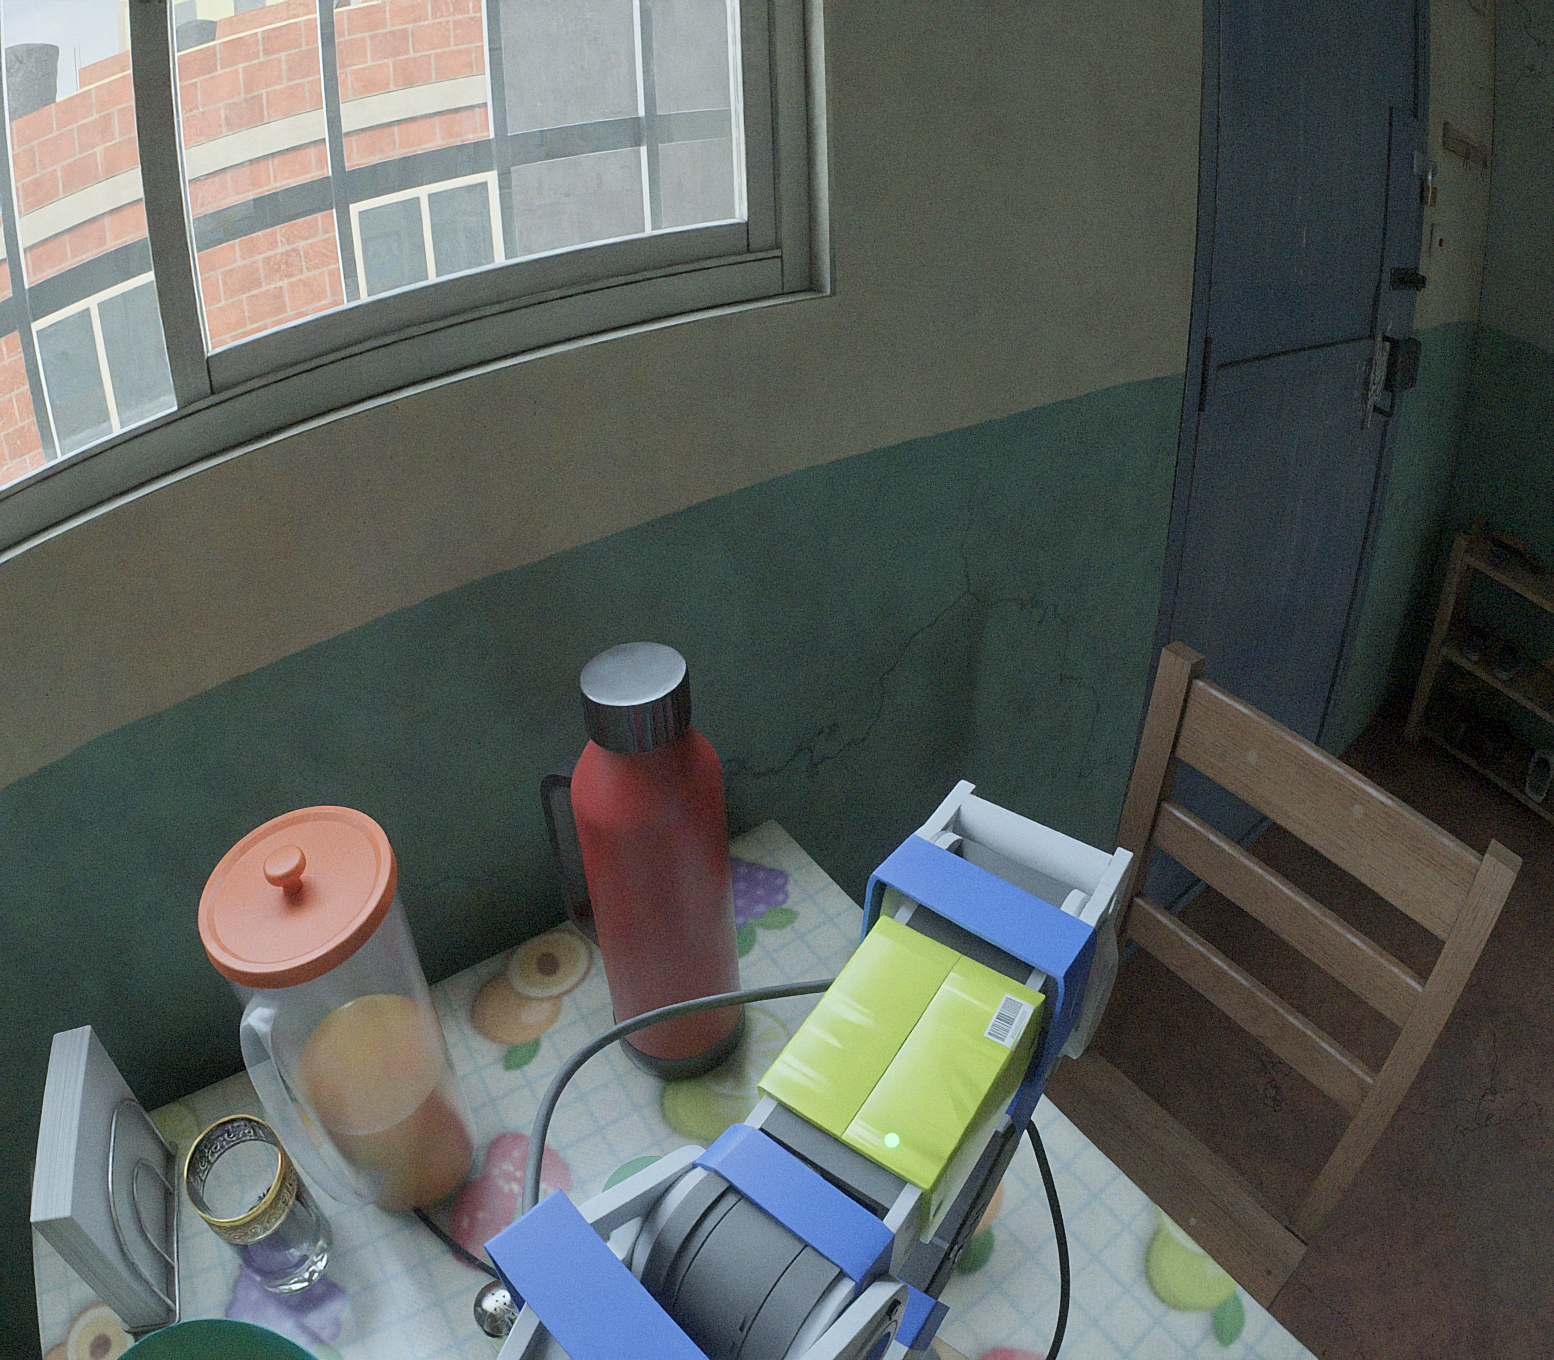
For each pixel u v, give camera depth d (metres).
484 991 0.692
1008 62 0.716
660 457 0.693
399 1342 0.459
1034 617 1.047
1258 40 0.903
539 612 0.688
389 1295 0.484
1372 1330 0.998
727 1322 0.224
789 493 0.780
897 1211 0.249
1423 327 1.528
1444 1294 1.002
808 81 0.658
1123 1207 0.523
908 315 0.775
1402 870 0.639
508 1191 0.554
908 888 0.323
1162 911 0.885
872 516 0.844
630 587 0.725
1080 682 1.158
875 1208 0.281
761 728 0.868
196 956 0.610
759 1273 0.229
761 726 0.867
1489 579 1.986
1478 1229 1.069
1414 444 1.703
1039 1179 0.548
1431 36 1.177
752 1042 0.653
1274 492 1.318
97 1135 0.438
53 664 0.471
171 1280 0.459
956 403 0.848
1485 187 1.581
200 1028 0.633
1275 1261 0.742
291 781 0.614
